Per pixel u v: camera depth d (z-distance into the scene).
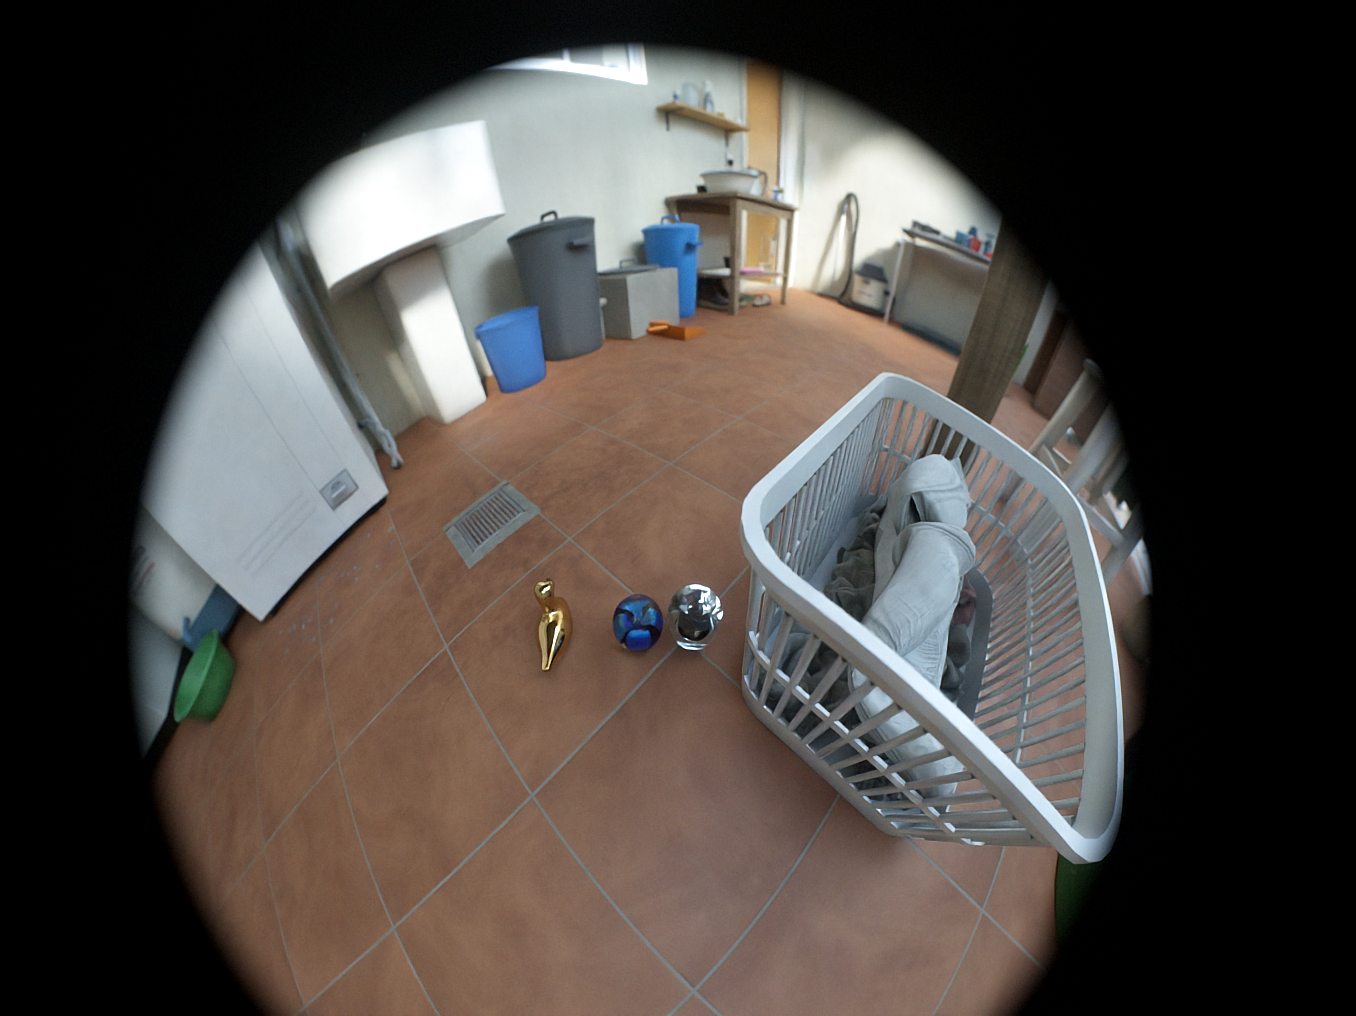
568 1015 0.254
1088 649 0.152
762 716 0.395
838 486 0.401
